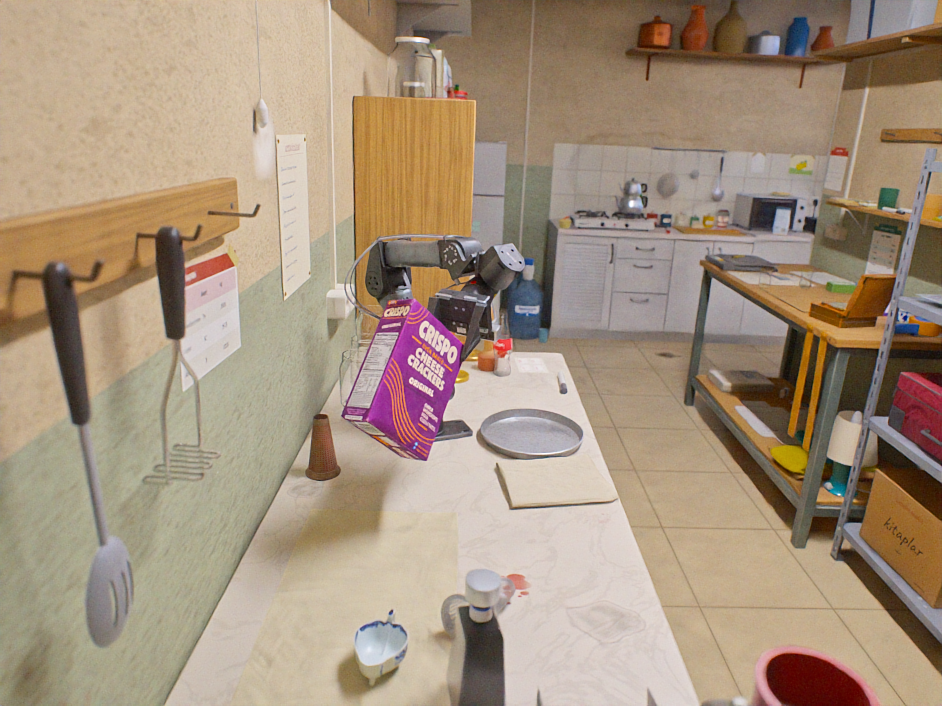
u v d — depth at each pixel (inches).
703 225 196.96
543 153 205.74
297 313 52.43
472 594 27.65
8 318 17.82
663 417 147.89
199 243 30.58
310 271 56.30
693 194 209.80
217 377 35.75
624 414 148.73
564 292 196.09
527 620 35.76
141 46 26.19
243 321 39.69
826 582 93.53
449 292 46.54
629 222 191.06
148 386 27.86
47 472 21.11
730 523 107.52
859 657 79.77
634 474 122.33
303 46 51.09
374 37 86.69
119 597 20.91
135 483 26.95
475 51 196.62
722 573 94.87
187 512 32.25
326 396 64.62
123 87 24.96
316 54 55.39
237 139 37.49
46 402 20.96
